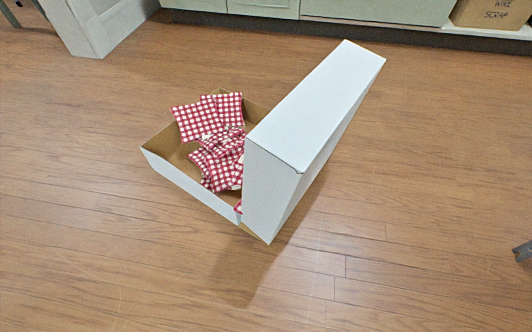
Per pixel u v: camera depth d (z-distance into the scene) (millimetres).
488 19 1186
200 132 798
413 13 1173
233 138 796
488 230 700
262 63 1217
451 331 552
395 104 1038
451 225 708
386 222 710
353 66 495
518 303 588
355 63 502
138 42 1325
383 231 694
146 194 755
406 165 840
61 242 661
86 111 982
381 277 619
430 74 1180
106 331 542
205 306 575
